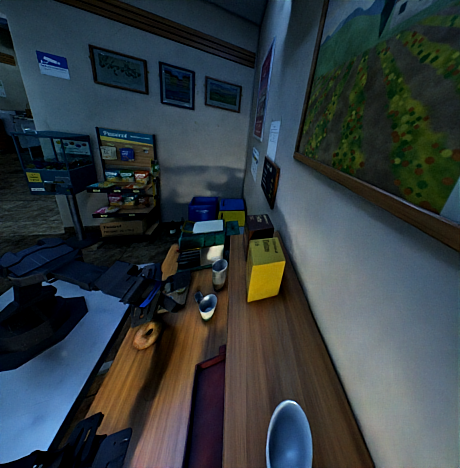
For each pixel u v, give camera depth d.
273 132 0.854
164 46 1.601
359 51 0.274
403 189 0.188
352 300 0.256
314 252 0.377
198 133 1.984
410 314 0.176
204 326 0.603
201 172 2.157
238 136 2.178
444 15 0.161
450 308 0.145
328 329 0.307
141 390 0.436
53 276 0.359
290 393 0.242
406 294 0.182
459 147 0.143
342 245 0.289
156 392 0.438
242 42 1.834
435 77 0.165
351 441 0.211
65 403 0.385
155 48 1.582
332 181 0.331
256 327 0.317
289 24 0.721
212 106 1.925
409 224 0.185
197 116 1.918
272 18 1.153
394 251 0.199
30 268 0.355
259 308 0.353
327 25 0.384
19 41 1.264
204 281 0.772
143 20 1.475
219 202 2.402
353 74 0.284
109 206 1.743
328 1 0.384
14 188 2.393
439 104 0.160
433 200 0.159
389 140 0.209
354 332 0.247
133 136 1.715
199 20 1.633
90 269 0.375
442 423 0.143
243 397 0.231
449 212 0.147
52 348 0.466
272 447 0.190
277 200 0.695
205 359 0.519
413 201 0.177
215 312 0.655
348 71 0.298
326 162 0.346
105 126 1.639
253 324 0.321
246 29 1.806
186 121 1.893
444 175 0.152
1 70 3.606
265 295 0.374
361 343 0.234
